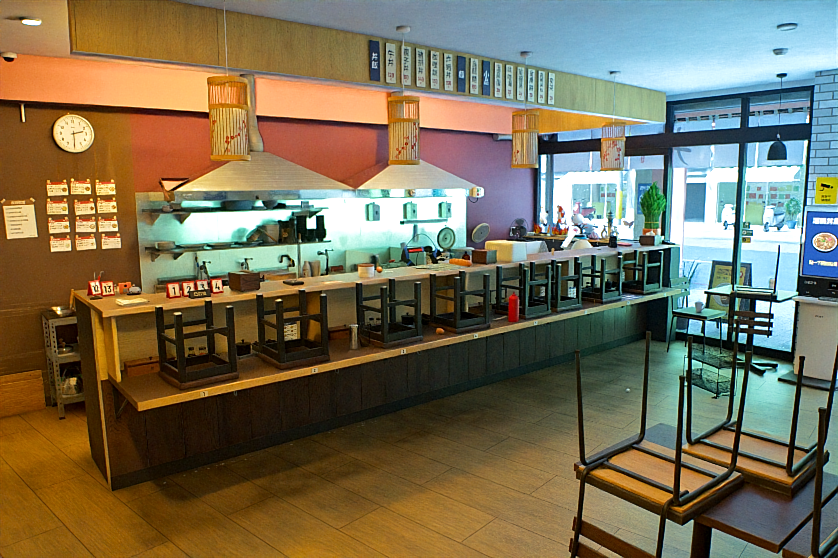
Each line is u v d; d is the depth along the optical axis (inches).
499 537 119.10
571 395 202.18
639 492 73.24
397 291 184.12
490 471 147.72
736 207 248.48
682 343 268.75
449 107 278.48
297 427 167.41
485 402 196.44
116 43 123.23
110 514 127.67
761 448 84.83
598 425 175.90
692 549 83.90
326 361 142.75
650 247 253.23
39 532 120.18
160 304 130.54
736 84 236.19
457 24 151.68
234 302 151.84
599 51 181.46
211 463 152.63
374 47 162.34
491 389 209.31
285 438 165.39
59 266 191.67
